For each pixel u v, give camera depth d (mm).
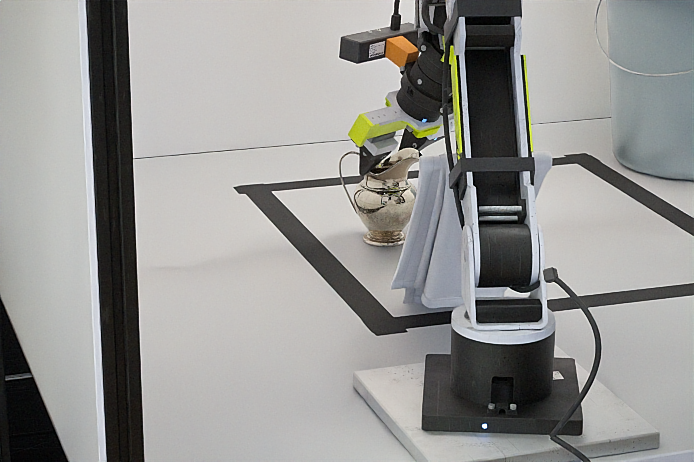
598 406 1564
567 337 1766
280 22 2400
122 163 1264
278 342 1750
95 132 1250
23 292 1679
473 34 1600
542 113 2578
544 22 2533
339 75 2453
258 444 1523
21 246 1658
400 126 1969
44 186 1467
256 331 1779
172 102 2385
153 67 2361
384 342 1751
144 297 1872
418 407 1560
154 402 1608
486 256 1523
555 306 1850
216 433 1544
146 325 1793
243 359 1707
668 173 2293
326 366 1691
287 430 1551
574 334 1774
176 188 2258
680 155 2277
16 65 1564
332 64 2445
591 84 2590
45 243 1496
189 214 2152
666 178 2311
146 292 1887
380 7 2442
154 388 1638
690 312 1835
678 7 2201
